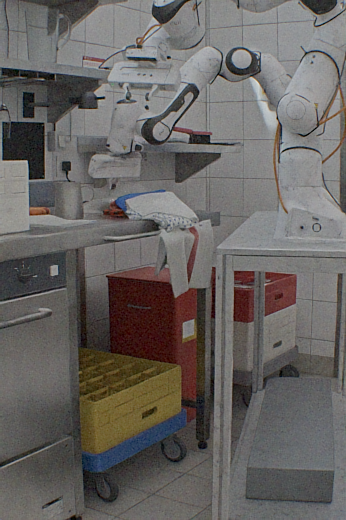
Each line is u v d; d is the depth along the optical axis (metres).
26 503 1.900
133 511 2.235
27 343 1.872
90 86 2.724
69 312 2.035
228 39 3.754
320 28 1.825
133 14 3.274
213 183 3.908
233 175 3.836
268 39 3.630
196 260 2.372
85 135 3.067
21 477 1.880
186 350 2.972
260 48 3.661
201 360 2.703
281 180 1.918
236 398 3.351
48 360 1.944
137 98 3.353
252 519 1.875
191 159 3.602
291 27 3.552
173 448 2.610
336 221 1.850
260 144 3.730
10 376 1.826
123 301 3.010
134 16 3.281
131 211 2.325
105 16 3.107
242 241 1.884
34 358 1.897
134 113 2.508
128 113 2.494
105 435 2.271
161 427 2.504
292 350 3.475
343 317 2.882
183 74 2.533
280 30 3.587
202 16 3.777
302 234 1.880
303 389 2.671
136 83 1.979
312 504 1.950
